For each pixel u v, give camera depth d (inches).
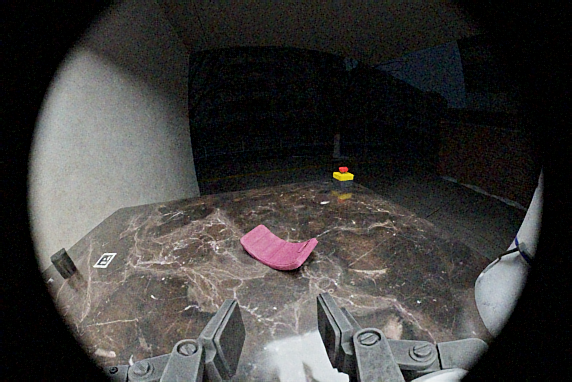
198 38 53.66
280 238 14.36
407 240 11.44
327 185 27.70
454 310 3.81
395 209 17.22
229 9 37.13
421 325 4.21
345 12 40.48
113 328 3.20
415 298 6.01
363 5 32.38
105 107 17.26
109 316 3.73
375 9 32.66
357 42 67.66
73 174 10.76
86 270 5.91
